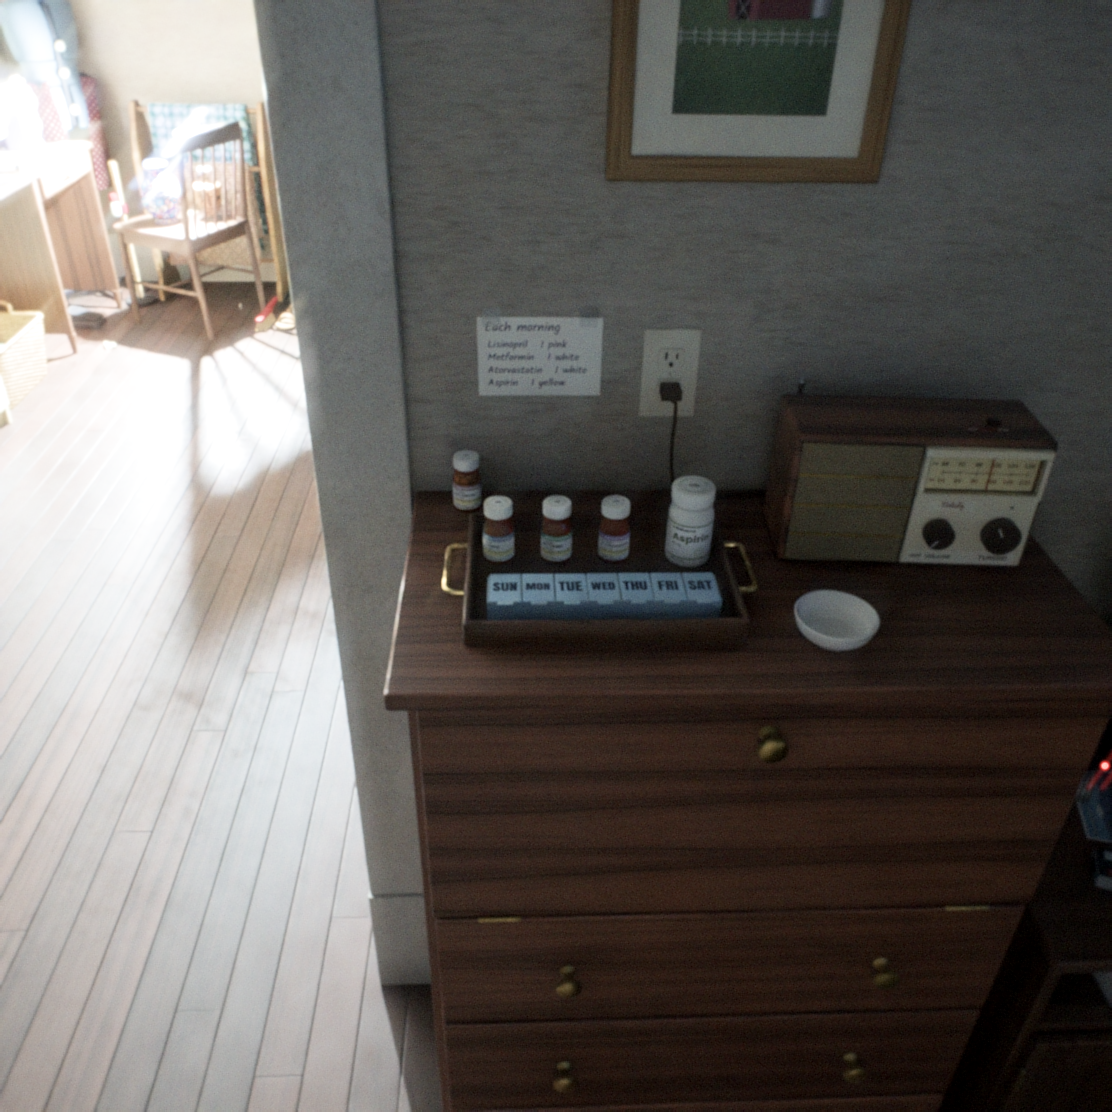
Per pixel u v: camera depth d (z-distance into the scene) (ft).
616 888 3.641
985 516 3.560
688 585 3.392
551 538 3.588
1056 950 4.039
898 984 4.052
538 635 3.253
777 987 4.028
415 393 3.998
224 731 7.811
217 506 10.718
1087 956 4.018
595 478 4.247
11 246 13.344
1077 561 4.595
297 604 9.246
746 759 3.306
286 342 14.760
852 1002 4.108
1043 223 3.729
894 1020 4.194
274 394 13.189
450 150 3.499
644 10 3.250
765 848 3.555
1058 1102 4.654
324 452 4.052
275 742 7.721
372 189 3.497
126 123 15.722
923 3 3.310
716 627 3.266
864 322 3.914
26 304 13.781
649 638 3.279
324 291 3.688
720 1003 4.072
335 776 7.431
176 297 16.346
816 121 3.460
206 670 8.427
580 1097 4.421
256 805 7.179
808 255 3.758
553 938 3.791
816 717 3.215
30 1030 5.720
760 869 3.617
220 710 8.013
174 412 12.667
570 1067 4.269
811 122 3.461
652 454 4.195
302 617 9.078
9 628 8.859
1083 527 4.493
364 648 4.614
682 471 4.246
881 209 3.675
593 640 3.274
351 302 3.716
